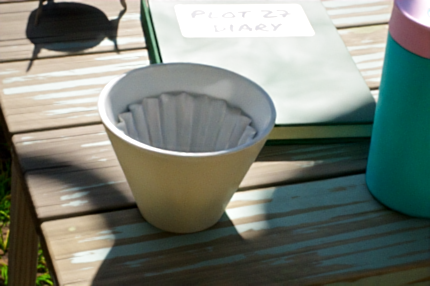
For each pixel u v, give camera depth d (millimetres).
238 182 617
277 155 715
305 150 723
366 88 764
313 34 831
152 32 819
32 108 742
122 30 852
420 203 656
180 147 669
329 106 739
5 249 1685
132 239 627
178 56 784
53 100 753
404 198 658
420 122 624
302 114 727
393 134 641
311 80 768
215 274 606
